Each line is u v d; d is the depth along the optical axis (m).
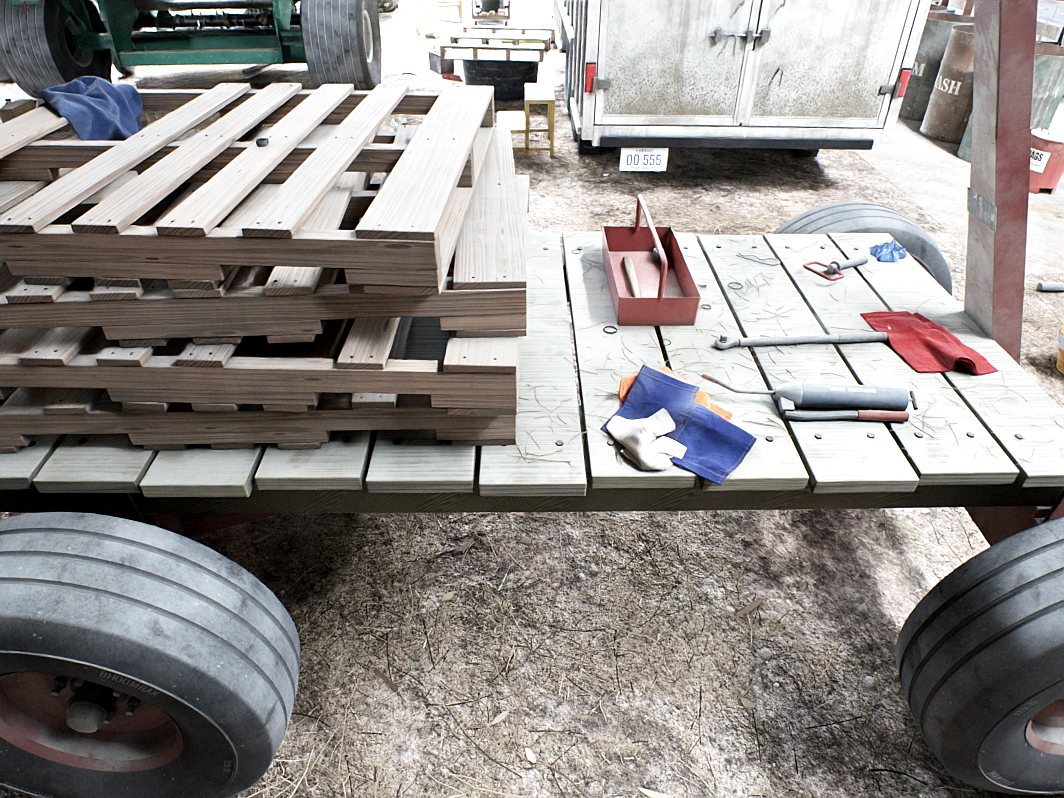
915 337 1.835
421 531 2.348
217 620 1.316
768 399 1.632
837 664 1.957
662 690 1.895
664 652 1.989
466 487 1.425
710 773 1.716
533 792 1.679
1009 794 1.666
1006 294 1.772
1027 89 1.479
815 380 1.695
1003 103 1.497
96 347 1.567
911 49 4.150
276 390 1.352
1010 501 1.588
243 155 1.496
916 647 1.528
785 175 5.130
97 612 1.190
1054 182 4.857
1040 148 4.769
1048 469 1.444
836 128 4.447
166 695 1.252
